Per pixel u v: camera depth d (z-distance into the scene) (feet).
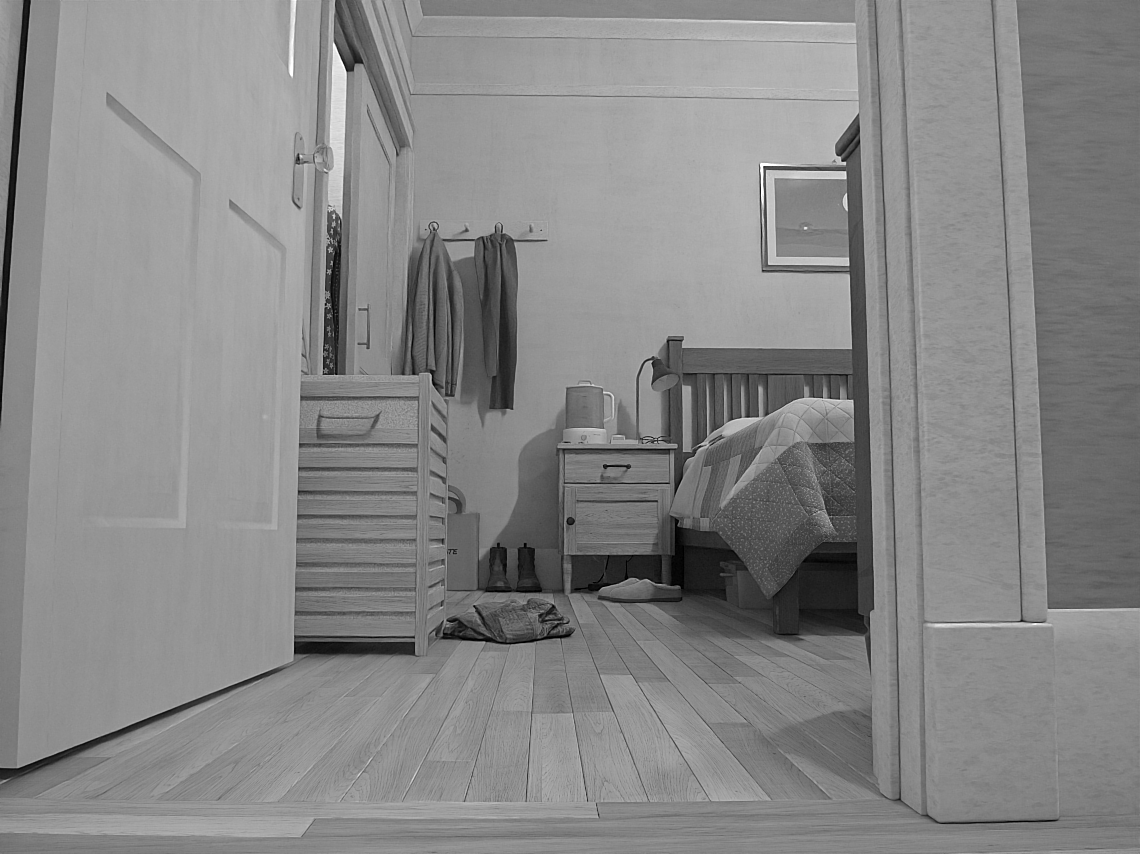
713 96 16.051
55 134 3.529
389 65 13.437
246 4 5.442
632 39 16.155
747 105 16.087
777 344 15.704
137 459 4.176
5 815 2.869
